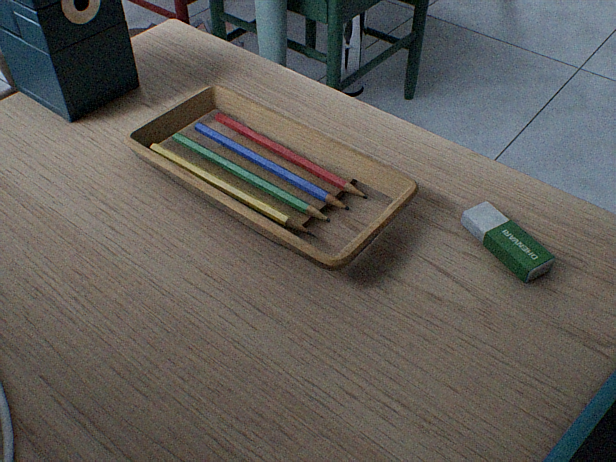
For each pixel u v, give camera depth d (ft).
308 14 4.516
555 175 5.252
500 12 7.377
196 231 1.332
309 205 1.337
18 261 1.262
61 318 1.164
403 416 1.035
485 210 1.340
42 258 1.269
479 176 1.479
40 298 1.196
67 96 1.549
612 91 6.196
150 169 1.475
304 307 1.192
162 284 1.226
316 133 1.469
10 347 1.116
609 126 5.771
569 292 1.231
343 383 1.077
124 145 1.538
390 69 6.415
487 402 1.056
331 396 1.059
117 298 1.199
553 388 1.078
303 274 1.251
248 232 1.333
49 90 1.567
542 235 1.343
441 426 1.024
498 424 1.028
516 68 6.475
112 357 1.105
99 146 1.534
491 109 5.932
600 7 7.521
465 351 1.128
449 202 1.412
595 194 5.089
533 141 5.585
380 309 1.192
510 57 6.633
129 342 1.129
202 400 1.049
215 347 1.124
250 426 1.017
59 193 1.409
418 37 5.542
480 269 1.270
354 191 1.381
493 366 1.107
